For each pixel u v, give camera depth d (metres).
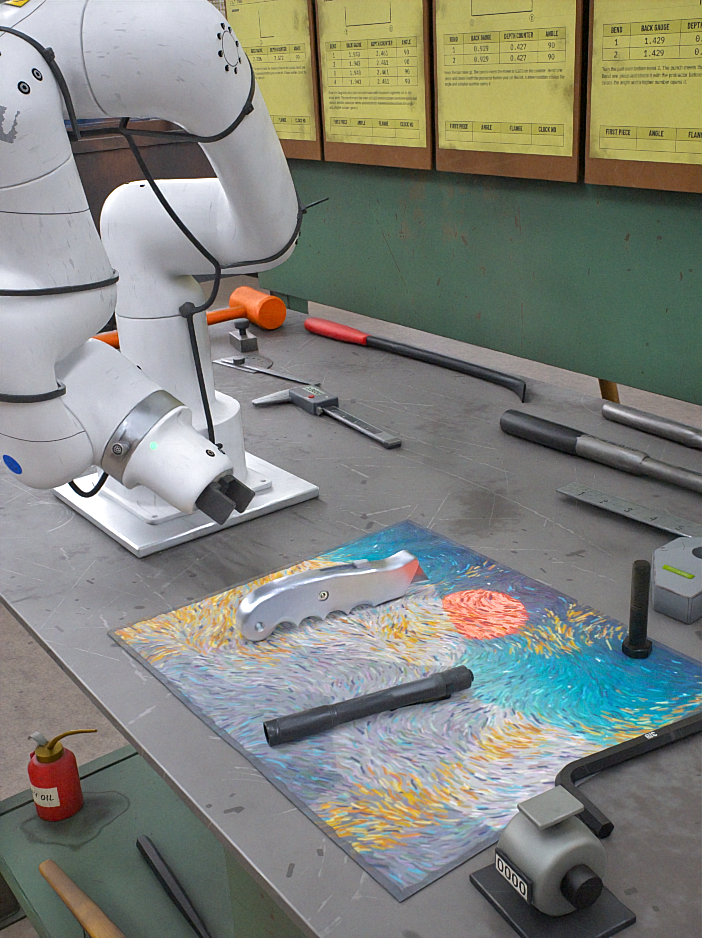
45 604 0.813
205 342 0.930
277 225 0.827
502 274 1.280
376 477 1.015
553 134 1.122
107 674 0.716
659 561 0.778
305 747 0.628
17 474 0.757
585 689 0.667
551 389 1.236
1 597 0.831
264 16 1.492
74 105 0.700
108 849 1.553
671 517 0.869
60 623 0.784
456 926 0.496
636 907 0.501
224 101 0.699
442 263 1.364
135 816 1.618
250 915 0.699
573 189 1.154
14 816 1.633
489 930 0.493
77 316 0.708
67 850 1.556
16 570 0.870
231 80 0.697
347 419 1.153
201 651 0.735
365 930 0.497
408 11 1.251
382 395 1.250
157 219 0.858
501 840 0.497
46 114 0.644
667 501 0.927
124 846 1.557
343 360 1.398
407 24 1.259
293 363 1.397
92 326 0.728
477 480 0.994
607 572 0.812
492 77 1.171
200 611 0.787
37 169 0.650
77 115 0.714
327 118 1.437
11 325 0.675
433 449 1.076
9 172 0.642
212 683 0.697
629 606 0.762
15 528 0.949
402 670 0.699
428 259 1.385
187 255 0.866
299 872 0.534
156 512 0.927
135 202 0.865
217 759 0.623
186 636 0.755
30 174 0.648
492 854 0.539
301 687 0.687
